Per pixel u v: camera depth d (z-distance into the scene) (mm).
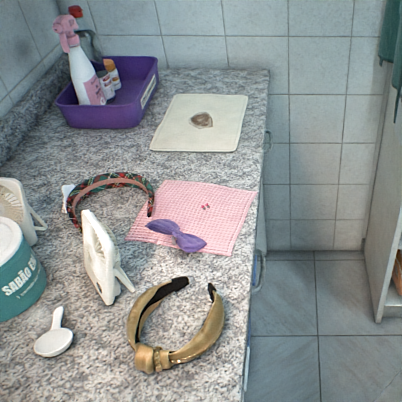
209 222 903
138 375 658
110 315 735
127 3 1317
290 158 1713
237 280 794
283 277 1954
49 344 687
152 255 835
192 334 711
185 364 672
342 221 1950
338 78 1491
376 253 1750
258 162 1061
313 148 1683
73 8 1086
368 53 1434
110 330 714
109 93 1236
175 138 1129
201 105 1257
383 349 1698
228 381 653
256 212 930
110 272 702
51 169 1030
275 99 1540
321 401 1545
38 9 1220
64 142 1113
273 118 1592
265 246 2006
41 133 1142
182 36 1386
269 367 1637
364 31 1386
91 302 754
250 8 1333
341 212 1913
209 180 1007
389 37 1297
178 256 834
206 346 666
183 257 833
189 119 1199
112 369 665
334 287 1916
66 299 758
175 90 1327
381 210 1648
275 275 1962
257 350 1688
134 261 824
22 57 1147
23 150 1085
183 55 1428
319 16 1352
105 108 1112
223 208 935
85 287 778
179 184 992
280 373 1620
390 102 1490
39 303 751
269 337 1730
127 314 737
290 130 1627
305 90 1519
